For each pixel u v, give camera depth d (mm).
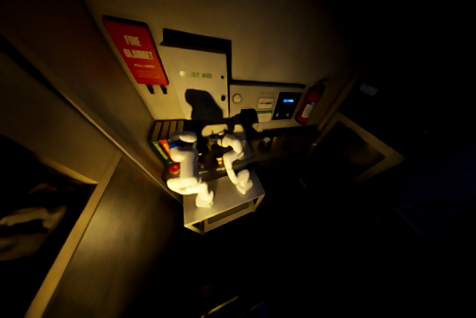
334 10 849
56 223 363
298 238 1600
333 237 1280
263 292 1221
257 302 631
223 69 769
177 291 920
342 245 1190
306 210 1597
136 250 594
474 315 792
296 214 1812
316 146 1271
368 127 817
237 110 1102
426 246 1026
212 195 973
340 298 1282
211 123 1206
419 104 604
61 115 387
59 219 371
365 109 817
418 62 687
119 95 650
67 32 441
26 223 1286
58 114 379
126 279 515
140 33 616
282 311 1157
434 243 983
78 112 438
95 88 516
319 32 921
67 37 439
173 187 623
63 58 415
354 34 1021
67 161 383
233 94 976
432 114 573
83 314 358
